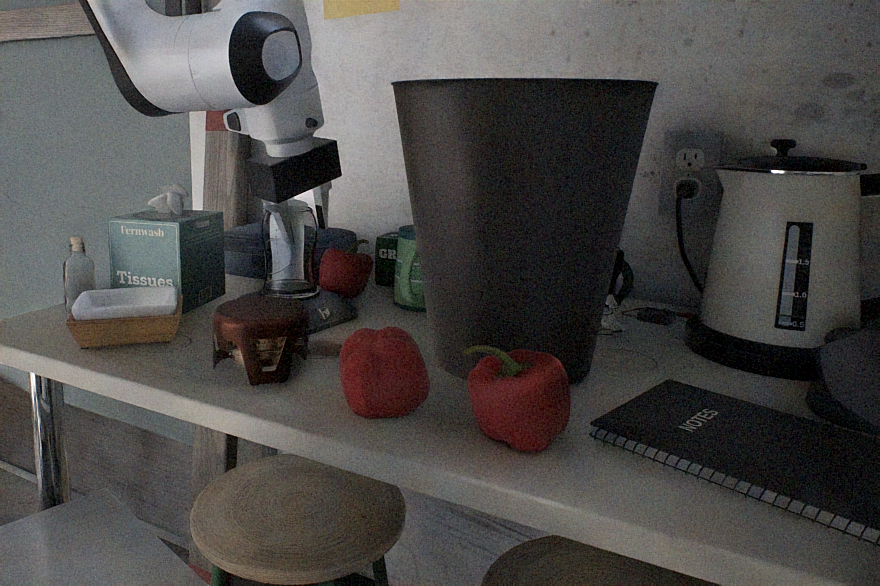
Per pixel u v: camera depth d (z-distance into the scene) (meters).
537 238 0.627
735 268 0.730
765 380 0.694
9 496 1.797
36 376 0.847
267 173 0.765
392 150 1.179
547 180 0.615
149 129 1.468
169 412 0.655
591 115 0.609
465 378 0.683
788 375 0.691
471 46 1.082
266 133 0.755
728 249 0.740
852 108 0.849
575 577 0.831
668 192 0.928
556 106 0.600
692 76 0.932
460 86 0.609
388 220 1.204
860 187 0.719
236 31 0.629
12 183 1.742
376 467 0.542
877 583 0.390
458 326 0.673
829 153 0.867
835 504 0.449
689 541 0.429
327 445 0.563
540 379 0.520
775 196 0.699
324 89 1.230
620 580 0.826
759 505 0.469
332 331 0.842
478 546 1.209
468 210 0.634
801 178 0.686
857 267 0.701
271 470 1.077
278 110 0.741
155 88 0.672
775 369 0.695
